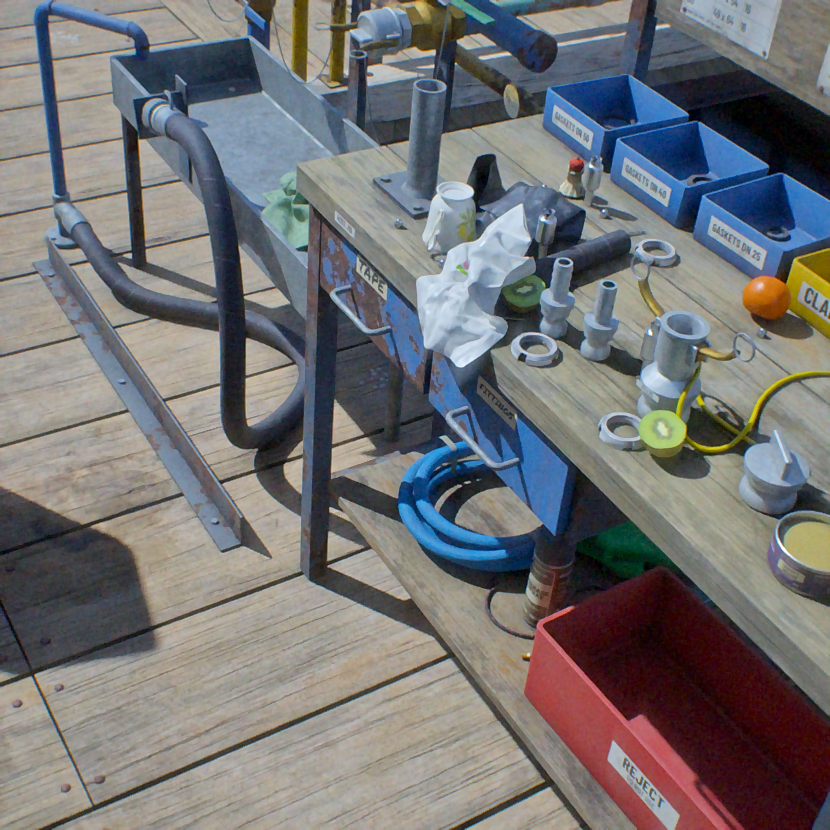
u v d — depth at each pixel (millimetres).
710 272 1768
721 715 1941
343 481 2307
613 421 1476
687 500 1381
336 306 2069
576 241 1797
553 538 1942
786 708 1812
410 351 1796
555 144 2046
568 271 1553
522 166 1976
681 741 1896
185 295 3189
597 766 1817
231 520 2518
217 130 2927
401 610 2407
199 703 2197
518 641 2036
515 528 2245
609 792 1810
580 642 1955
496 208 1776
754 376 1576
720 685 1929
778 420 1508
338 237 1897
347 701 2244
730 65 4782
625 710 1933
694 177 1971
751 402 1533
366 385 2955
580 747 1843
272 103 3064
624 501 1413
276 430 2735
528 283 1633
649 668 2004
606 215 1861
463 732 2195
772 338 1648
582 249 1722
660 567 1968
